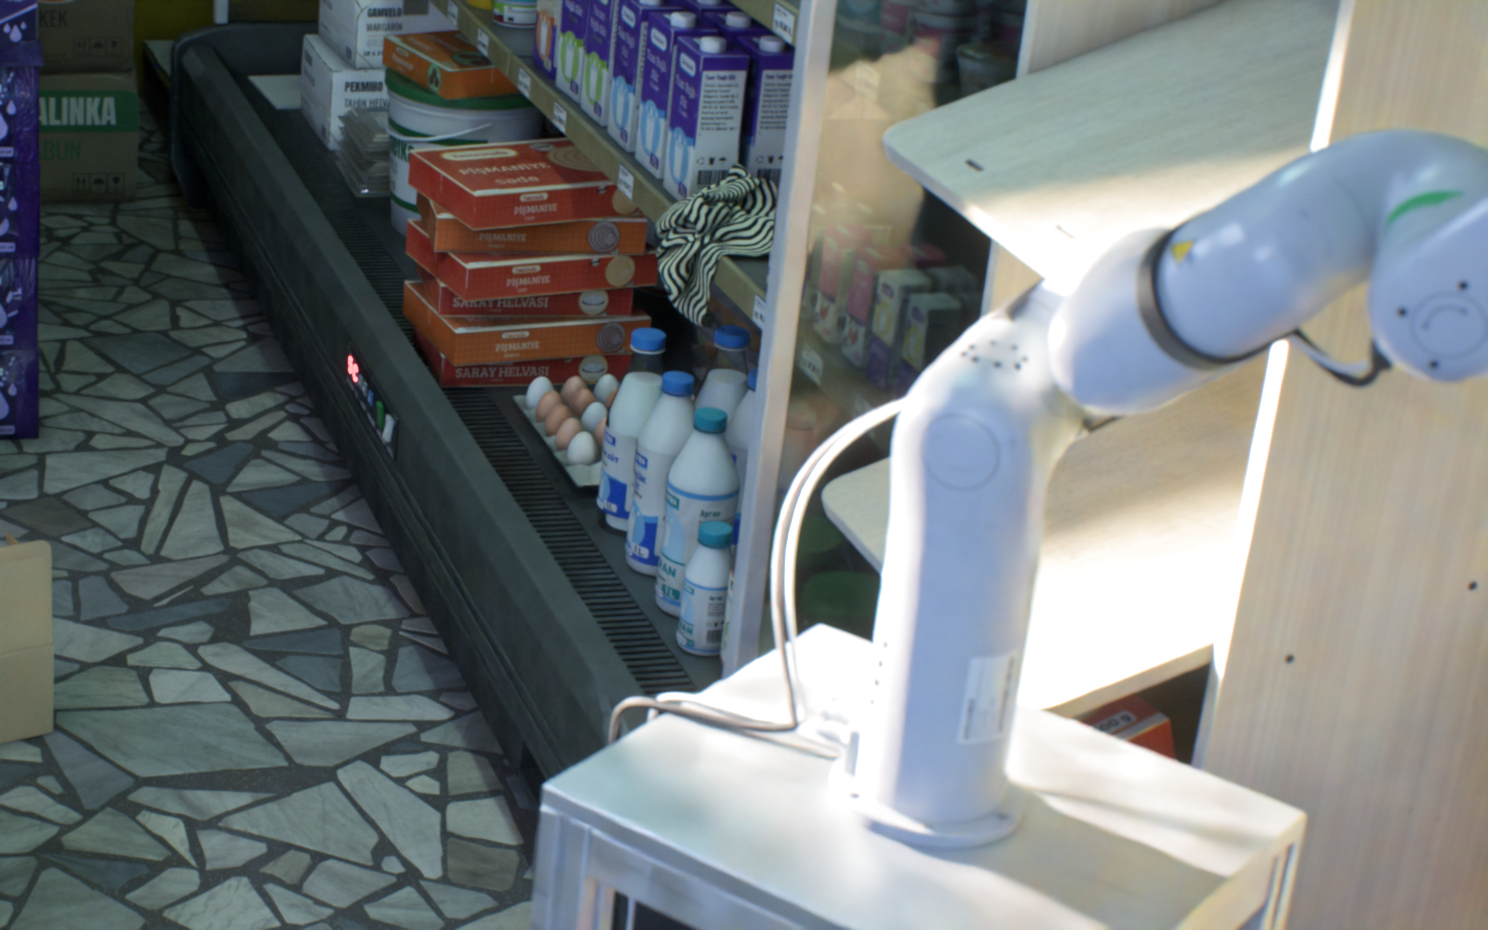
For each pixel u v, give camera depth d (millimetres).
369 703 3586
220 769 3404
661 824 1726
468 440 3508
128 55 5400
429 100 4306
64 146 5421
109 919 3075
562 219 3753
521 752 3366
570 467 3541
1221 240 1534
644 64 3418
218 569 3940
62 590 3846
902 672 1705
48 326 4821
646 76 3414
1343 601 2100
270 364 4709
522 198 3713
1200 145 2154
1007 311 1712
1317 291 1528
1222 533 2235
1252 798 1800
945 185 2226
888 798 1738
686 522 3144
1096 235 2070
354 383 3887
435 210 3773
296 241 4289
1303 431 2028
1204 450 2353
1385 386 2029
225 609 3819
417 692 3624
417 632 3788
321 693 3606
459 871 3211
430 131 4336
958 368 1640
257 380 4636
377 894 3157
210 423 4450
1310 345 1574
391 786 3387
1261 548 2061
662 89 3361
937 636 1682
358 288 4027
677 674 3066
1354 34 1905
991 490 1631
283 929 3078
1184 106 2226
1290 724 2135
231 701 3571
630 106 3472
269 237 4482
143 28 6167
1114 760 1838
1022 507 1640
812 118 2440
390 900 3145
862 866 1692
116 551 3975
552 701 3012
